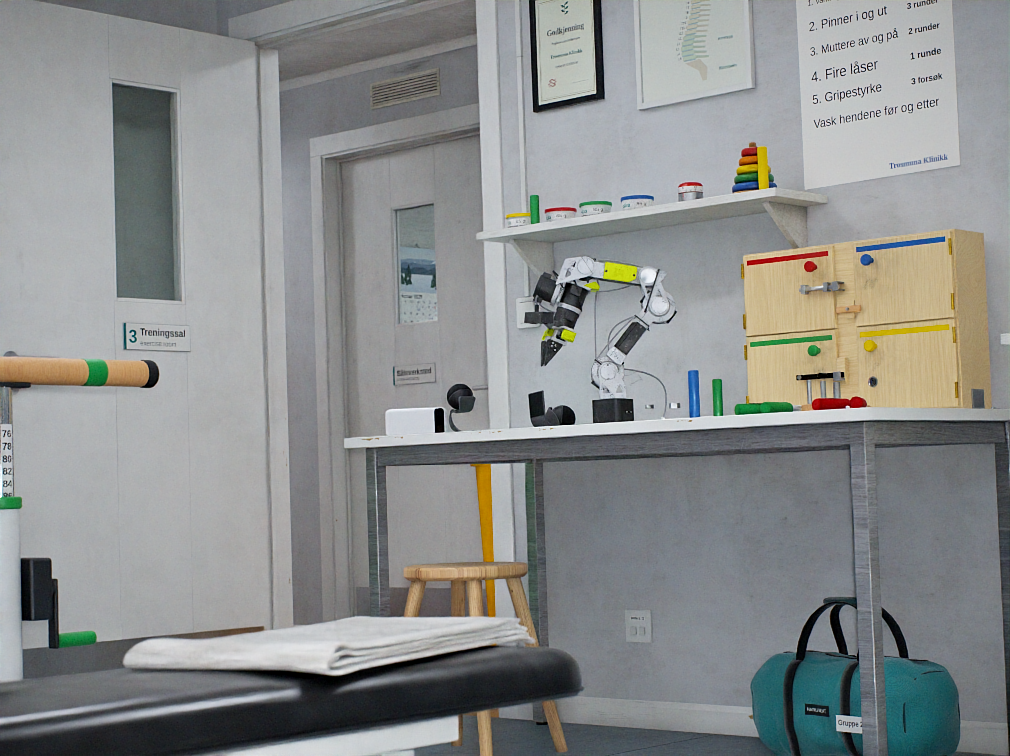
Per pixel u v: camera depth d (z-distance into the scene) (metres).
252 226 6.072
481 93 5.467
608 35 5.179
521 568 4.573
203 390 5.890
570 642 5.227
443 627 2.137
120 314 5.682
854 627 4.636
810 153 4.742
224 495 5.924
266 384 6.134
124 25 5.757
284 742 2.001
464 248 7.873
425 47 7.877
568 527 5.239
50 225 5.523
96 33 5.681
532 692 2.073
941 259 4.301
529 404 4.812
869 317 4.421
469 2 7.194
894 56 4.591
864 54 4.646
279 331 6.189
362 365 8.259
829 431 3.914
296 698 1.840
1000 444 4.290
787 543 4.768
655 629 5.035
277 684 1.846
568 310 4.642
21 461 5.405
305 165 8.400
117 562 5.620
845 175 4.674
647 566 5.057
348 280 8.328
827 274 4.498
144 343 5.735
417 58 7.945
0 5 5.446
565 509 5.247
